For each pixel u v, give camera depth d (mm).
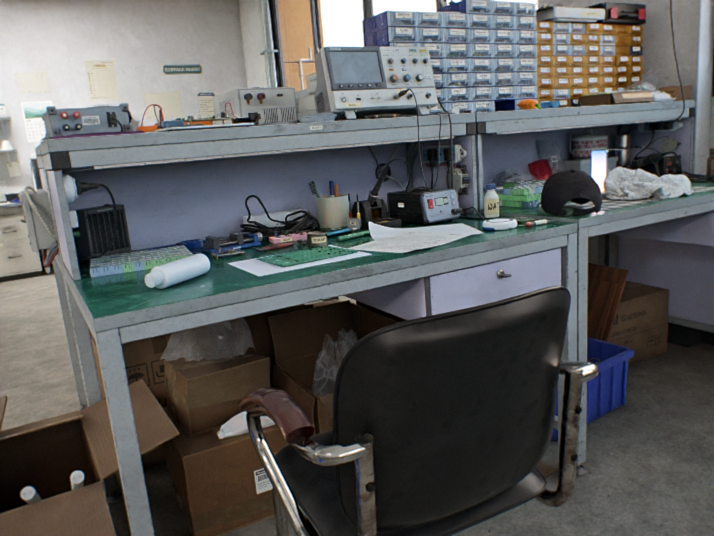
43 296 4998
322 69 1775
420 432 886
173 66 6929
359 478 854
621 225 1774
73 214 1415
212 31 7091
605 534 1573
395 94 1838
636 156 2764
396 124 1812
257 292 1220
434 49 2084
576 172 1752
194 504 1643
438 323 840
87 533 1281
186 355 2104
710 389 2349
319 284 1289
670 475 1808
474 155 1983
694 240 2109
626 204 1881
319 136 1691
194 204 1894
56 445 1773
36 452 1747
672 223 2170
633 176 2090
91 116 1852
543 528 1617
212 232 1937
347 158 2144
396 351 824
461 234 1628
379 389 844
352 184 2171
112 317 1084
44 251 1812
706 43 2537
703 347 2777
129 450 1136
